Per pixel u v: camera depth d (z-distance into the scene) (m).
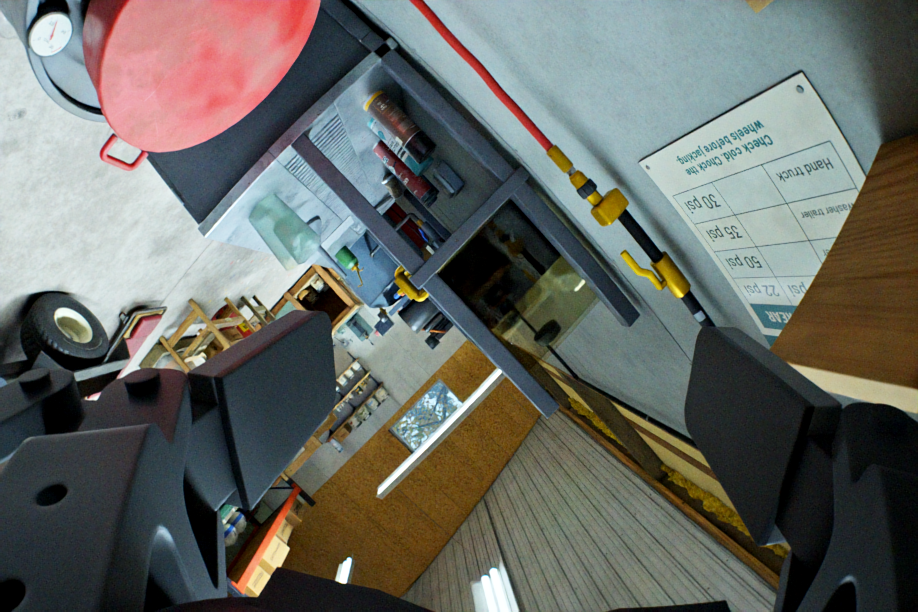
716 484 2.230
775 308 0.500
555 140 0.699
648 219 0.643
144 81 0.436
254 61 0.587
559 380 5.236
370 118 1.095
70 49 0.430
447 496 6.906
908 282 0.146
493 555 5.364
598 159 0.635
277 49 0.609
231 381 0.056
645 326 1.002
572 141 0.657
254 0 0.479
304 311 0.085
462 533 6.675
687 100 0.392
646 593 2.835
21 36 0.374
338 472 6.782
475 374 6.901
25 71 0.847
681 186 0.507
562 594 3.693
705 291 0.645
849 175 0.272
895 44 0.167
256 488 0.061
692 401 0.078
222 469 0.055
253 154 0.865
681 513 3.000
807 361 0.184
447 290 0.887
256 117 0.864
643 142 0.511
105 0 0.348
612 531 3.693
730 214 0.460
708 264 0.584
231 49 0.522
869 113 0.220
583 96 0.540
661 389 1.270
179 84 0.492
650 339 1.037
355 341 6.769
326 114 0.884
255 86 0.642
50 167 1.198
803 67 0.249
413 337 6.828
